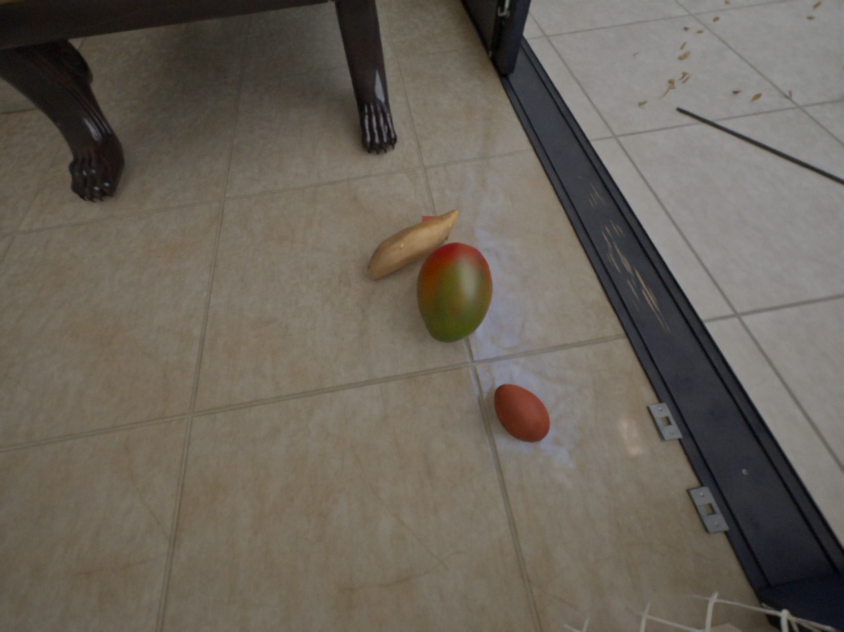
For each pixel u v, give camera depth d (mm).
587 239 454
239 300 440
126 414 377
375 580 297
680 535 301
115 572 310
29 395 394
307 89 657
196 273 464
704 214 467
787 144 521
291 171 550
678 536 301
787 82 592
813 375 359
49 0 359
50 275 475
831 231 443
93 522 329
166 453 356
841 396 348
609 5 750
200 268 467
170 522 326
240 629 287
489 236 468
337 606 290
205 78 694
